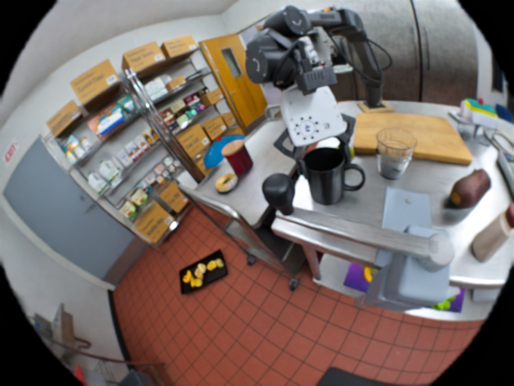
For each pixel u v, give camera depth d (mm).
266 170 641
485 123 120
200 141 1863
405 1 387
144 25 1144
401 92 1045
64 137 874
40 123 587
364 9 688
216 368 579
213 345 726
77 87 694
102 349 453
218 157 1159
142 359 619
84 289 913
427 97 876
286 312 801
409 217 200
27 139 475
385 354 348
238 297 988
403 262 109
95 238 1243
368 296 179
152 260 1585
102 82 871
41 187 692
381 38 810
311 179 279
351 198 293
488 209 92
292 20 163
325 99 222
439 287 66
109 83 928
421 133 291
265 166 665
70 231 985
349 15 209
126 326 914
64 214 935
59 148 844
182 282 1210
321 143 477
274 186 152
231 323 840
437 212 174
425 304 74
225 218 1689
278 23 169
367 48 319
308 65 158
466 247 101
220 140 1239
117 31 894
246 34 2514
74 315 503
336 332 590
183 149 1667
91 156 1171
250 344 691
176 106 1758
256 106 2919
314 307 763
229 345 711
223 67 2190
